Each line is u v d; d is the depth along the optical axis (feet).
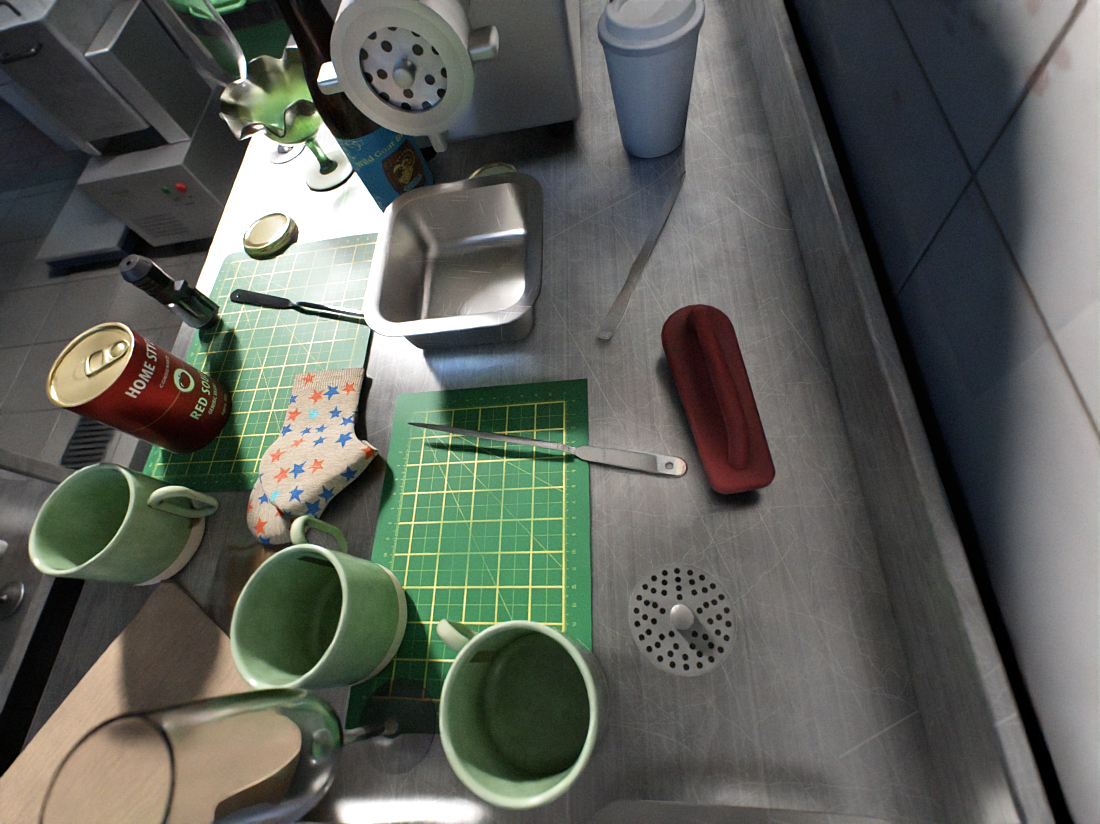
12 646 3.980
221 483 1.591
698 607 1.161
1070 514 0.719
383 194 1.798
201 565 1.498
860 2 1.211
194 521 1.498
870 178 1.232
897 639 1.079
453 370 1.605
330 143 2.253
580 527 1.306
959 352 0.941
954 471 0.986
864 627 1.100
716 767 1.051
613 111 1.960
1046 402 0.746
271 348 1.790
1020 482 0.811
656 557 1.247
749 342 1.437
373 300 1.509
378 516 1.435
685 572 1.198
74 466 5.521
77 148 7.615
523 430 1.455
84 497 1.444
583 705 1.121
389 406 1.598
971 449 0.928
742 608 1.163
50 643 4.671
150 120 5.376
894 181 1.122
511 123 1.874
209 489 1.591
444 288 1.753
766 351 1.415
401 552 1.377
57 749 1.342
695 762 1.062
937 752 0.961
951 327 0.959
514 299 1.670
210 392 1.636
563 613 1.228
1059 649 0.759
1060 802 0.781
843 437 1.276
